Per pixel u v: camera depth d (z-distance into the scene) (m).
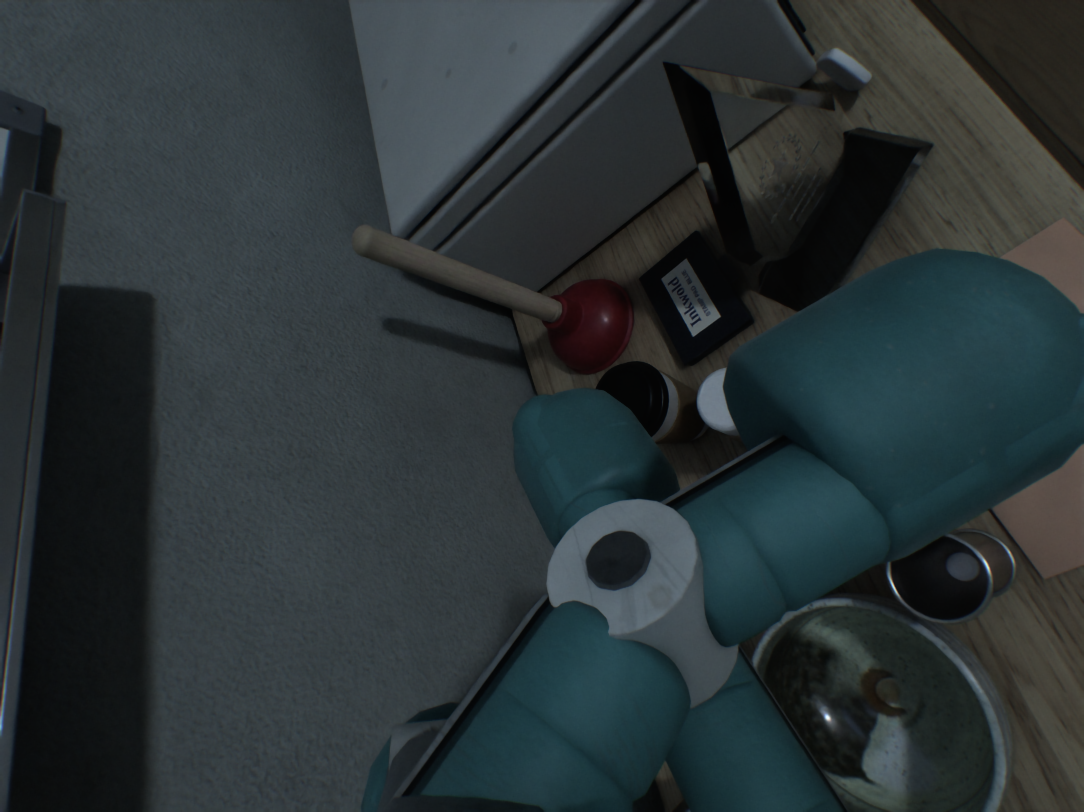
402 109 0.567
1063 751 0.345
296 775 0.340
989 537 0.379
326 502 0.439
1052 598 0.357
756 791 0.060
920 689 0.378
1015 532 0.372
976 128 0.421
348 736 0.370
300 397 0.468
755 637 0.470
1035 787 0.350
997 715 0.303
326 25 0.780
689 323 0.536
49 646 0.293
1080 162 1.011
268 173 0.567
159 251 0.444
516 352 0.715
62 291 0.381
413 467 0.514
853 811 0.357
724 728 0.064
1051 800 0.345
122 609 0.321
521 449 0.102
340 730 0.368
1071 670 0.347
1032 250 0.387
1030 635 0.362
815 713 0.407
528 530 0.577
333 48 0.764
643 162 0.539
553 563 0.051
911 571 0.327
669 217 0.585
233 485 0.397
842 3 0.500
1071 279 0.372
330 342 0.517
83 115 0.455
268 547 0.393
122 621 0.319
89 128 0.454
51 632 0.297
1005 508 0.377
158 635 0.327
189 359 0.419
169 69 0.543
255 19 0.675
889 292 0.050
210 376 0.423
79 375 0.363
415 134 0.544
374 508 0.465
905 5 0.465
